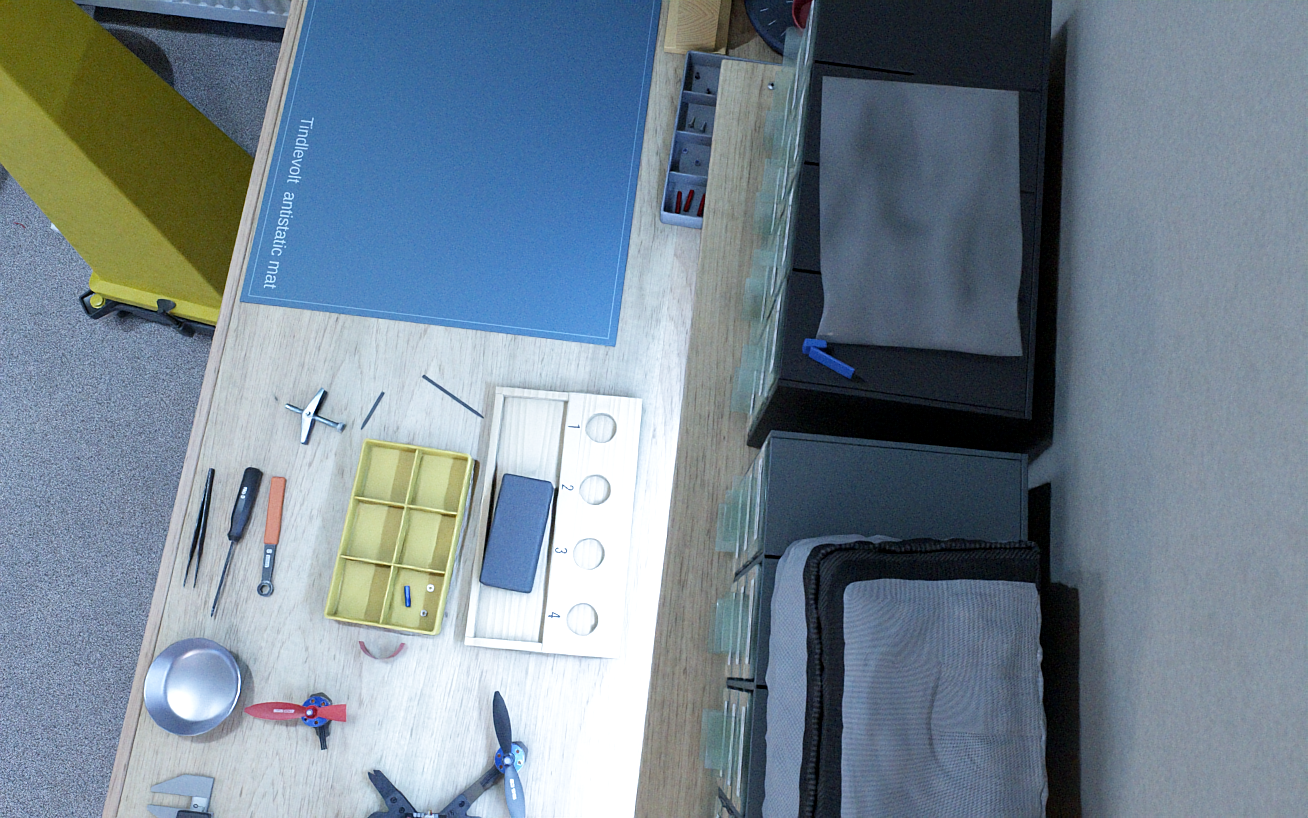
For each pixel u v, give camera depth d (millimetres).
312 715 947
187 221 1650
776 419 622
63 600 1878
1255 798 357
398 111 1129
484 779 959
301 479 1032
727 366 714
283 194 1103
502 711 956
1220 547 398
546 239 1097
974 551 477
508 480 998
